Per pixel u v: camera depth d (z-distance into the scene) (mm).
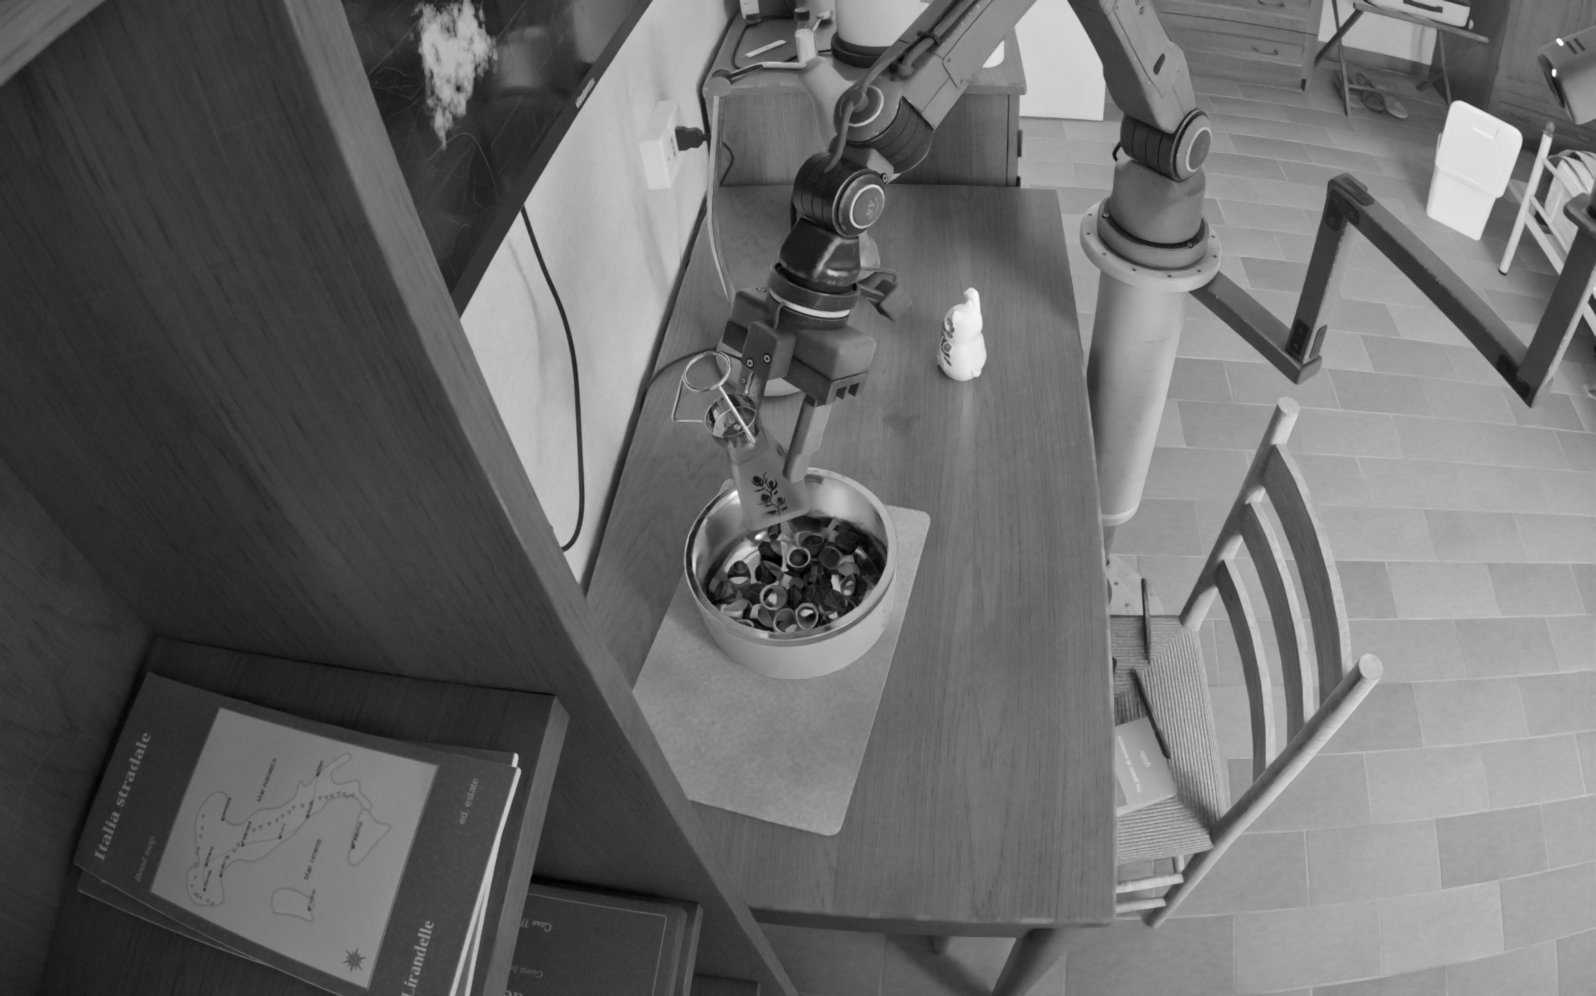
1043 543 1000
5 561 295
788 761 875
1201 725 1149
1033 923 754
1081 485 1043
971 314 1105
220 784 333
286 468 266
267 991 283
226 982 285
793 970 1431
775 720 904
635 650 974
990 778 844
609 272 1102
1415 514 1819
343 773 333
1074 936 841
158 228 193
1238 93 3049
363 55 462
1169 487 1955
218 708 356
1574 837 1272
